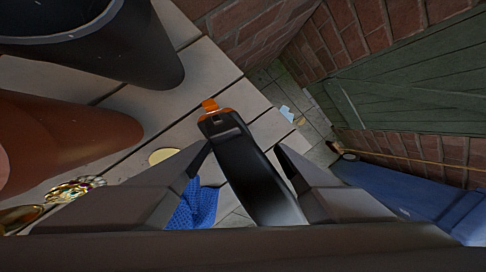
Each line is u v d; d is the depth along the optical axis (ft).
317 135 3.952
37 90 0.356
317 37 1.912
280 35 1.649
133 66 0.237
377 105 2.253
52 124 0.203
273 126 0.635
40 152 0.179
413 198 2.495
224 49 1.061
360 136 3.392
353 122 3.017
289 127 0.668
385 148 3.139
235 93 0.529
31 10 0.226
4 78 0.332
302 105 3.442
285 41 2.064
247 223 4.121
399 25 1.288
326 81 2.468
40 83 0.354
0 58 0.322
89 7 0.272
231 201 0.691
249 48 1.392
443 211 2.137
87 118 0.268
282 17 1.229
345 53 1.851
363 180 3.374
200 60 0.457
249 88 0.542
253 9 0.845
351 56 1.832
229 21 0.798
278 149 0.205
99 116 0.303
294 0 1.079
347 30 1.600
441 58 1.300
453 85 1.413
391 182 2.958
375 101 2.211
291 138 0.694
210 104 0.351
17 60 0.330
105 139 0.296
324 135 4.047
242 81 0.524
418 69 1.487
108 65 0.210
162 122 0.476
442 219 2.052
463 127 1.696
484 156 1.836
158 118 0.468
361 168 3.719
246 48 1.334
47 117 0.202
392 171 3.158
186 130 0.511
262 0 0.823
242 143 0.185
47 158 0.188
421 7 1.121
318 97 3.131
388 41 1.443
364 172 3.556
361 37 1.573
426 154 2.482
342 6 1.441
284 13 1.171
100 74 0.248
